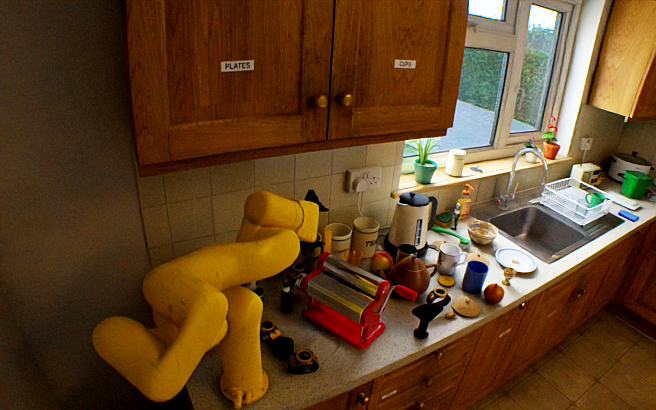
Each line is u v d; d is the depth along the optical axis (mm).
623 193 2254
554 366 2103
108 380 1390
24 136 911
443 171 1899
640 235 2001
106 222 1139
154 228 1220
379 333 1145
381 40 956
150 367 505
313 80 920
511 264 1487
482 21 1687
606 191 2288
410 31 983
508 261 1506
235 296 804
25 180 959
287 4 806
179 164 878
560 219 1871
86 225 1109
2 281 1033
